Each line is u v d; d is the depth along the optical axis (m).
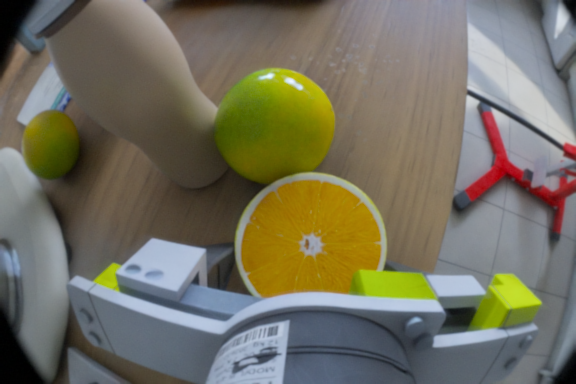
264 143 0.144
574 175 0.740
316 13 0.256
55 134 0.186
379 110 0.213
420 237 0.180
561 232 0.943
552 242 0.939
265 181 0.166
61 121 0.195
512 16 1.407
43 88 0.290
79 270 0.198
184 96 0.135
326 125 0.156
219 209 0.201
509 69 1.252
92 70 0.084
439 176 0.192
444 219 0.182
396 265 0.145
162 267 0.082
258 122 0.141
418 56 0.227
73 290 0.066
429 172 0.193
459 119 0.204
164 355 0.069
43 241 0.177
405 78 0.220
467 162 1.116
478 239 1.009
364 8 0.254
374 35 0.239
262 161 0.150
